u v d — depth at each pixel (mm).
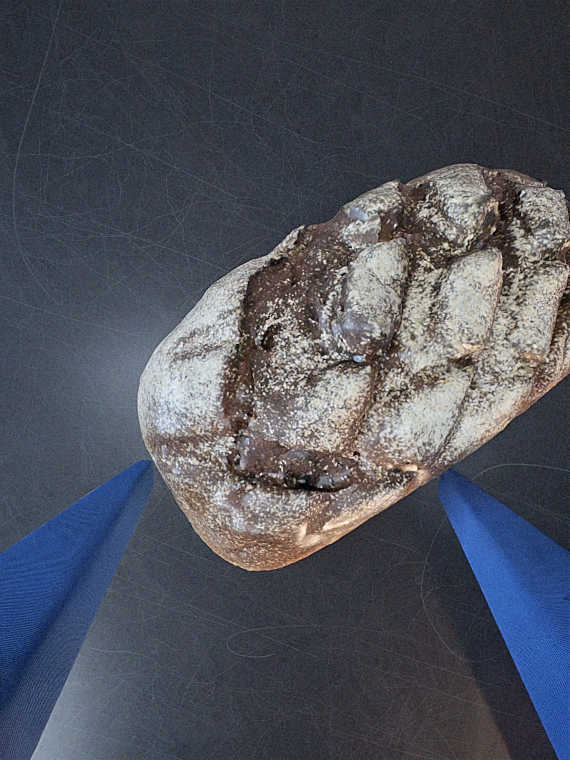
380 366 135
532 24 329
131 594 354
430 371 135
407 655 350
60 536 117
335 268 142
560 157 332
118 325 346
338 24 333
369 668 351
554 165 333
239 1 334
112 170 341
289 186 338
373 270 132
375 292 129
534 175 333
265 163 338
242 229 340
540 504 343
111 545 124
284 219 339
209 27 335
